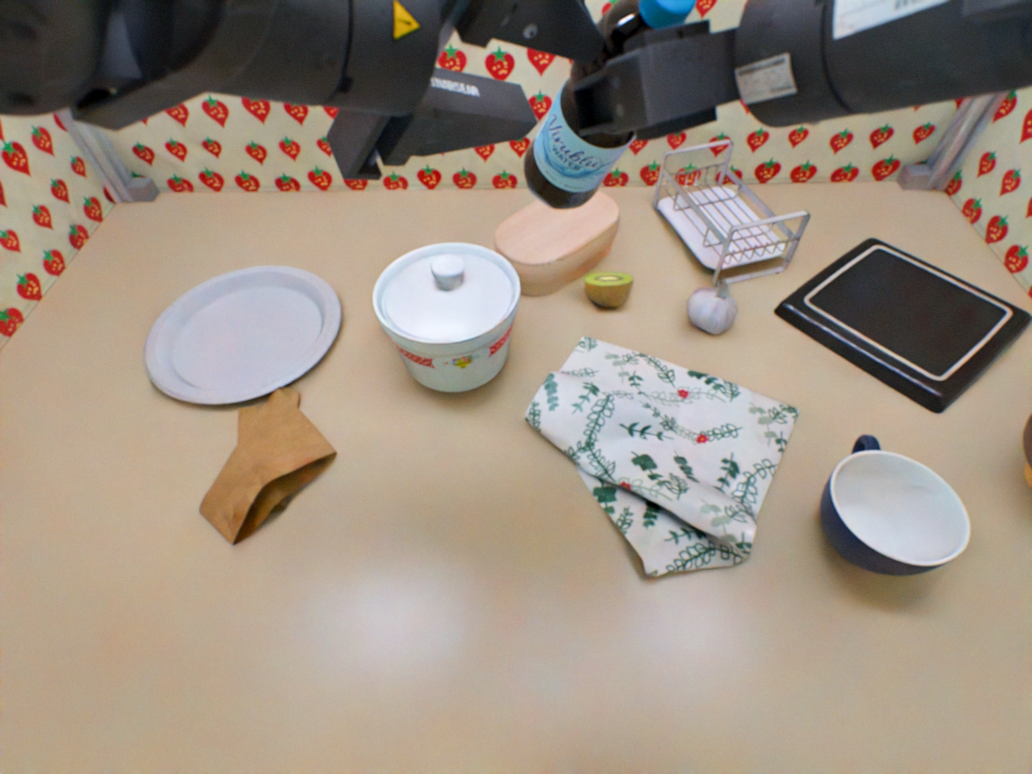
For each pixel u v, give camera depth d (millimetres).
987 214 758
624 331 680
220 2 161
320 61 192
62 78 169
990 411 593
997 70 166
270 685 453
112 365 672
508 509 540
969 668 445
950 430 580
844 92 201
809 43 198
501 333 558
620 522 517
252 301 733
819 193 841
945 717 426
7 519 552
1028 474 540
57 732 438
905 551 488
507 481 559
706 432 577
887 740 418
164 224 845
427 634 472
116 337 701
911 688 438
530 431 595
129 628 484
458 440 591
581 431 564
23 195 726
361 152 270
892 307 661
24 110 162
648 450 549
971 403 600
